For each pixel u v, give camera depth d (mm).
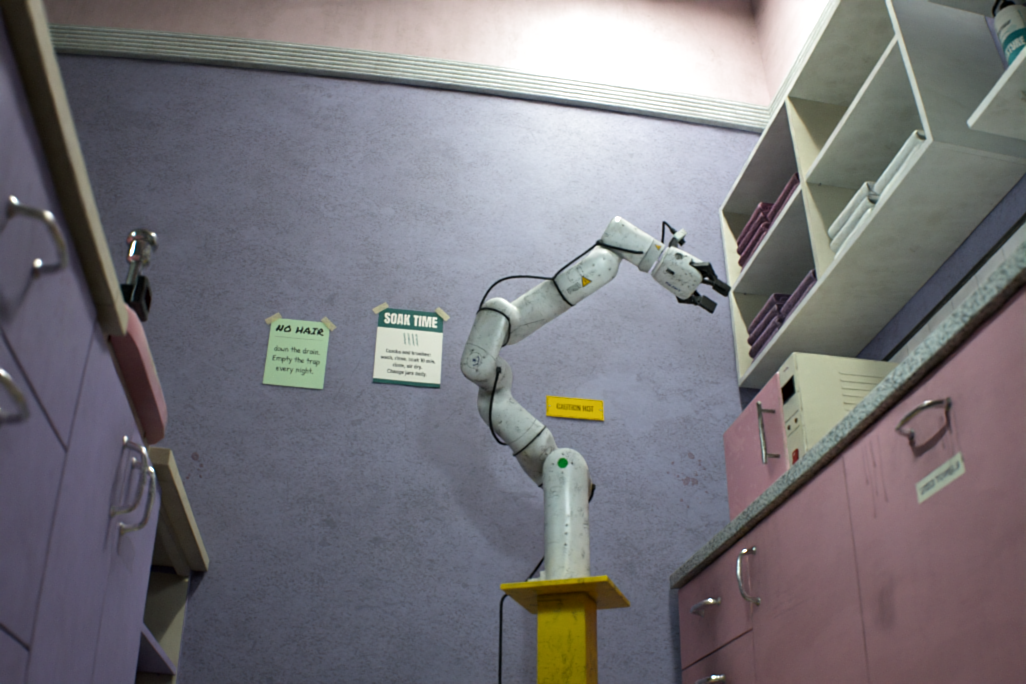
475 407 2684
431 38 3305
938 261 2250
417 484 2554
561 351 2811
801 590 1810
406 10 3352
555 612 1977
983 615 1244
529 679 2362
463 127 3139
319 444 2560
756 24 3618
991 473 1269
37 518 1054
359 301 2779
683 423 2767
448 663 2349
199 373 2594
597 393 2767
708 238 3093
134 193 2824
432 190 3001
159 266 2724
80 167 1042
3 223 877
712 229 3113
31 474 1024
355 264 2833
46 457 1076
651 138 3252
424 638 2368
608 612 2475
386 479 2546
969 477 1320
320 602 2367
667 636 2468
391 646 2345
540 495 2596
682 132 3290
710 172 3226
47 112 935
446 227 2945
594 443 2692
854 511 1644
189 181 2874
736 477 2451
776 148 2832
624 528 2590
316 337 2701
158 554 2238
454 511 2536
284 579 2378
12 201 885
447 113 3156
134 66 3049
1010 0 1848
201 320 2668
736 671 2066
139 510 1608
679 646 2461
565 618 1965
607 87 3292
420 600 2411
